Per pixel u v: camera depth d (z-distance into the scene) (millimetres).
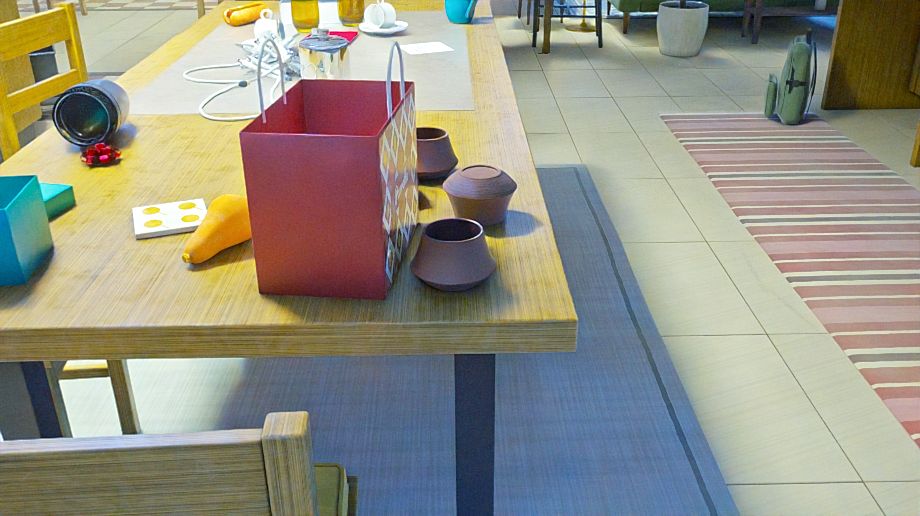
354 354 991
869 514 1776
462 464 1339
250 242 1169
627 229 3076
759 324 2469
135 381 2223
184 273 1087
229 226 1122
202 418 2077
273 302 1017
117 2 7510
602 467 1904
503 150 1507
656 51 5638
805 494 1831
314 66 1778
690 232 3048
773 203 3271
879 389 2166
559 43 5878
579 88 4816
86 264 1112
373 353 990
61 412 1555
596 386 2187
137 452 688
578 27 6272
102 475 695
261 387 2192
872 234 3009
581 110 4429
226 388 2190
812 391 2169
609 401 2128
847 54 4278
